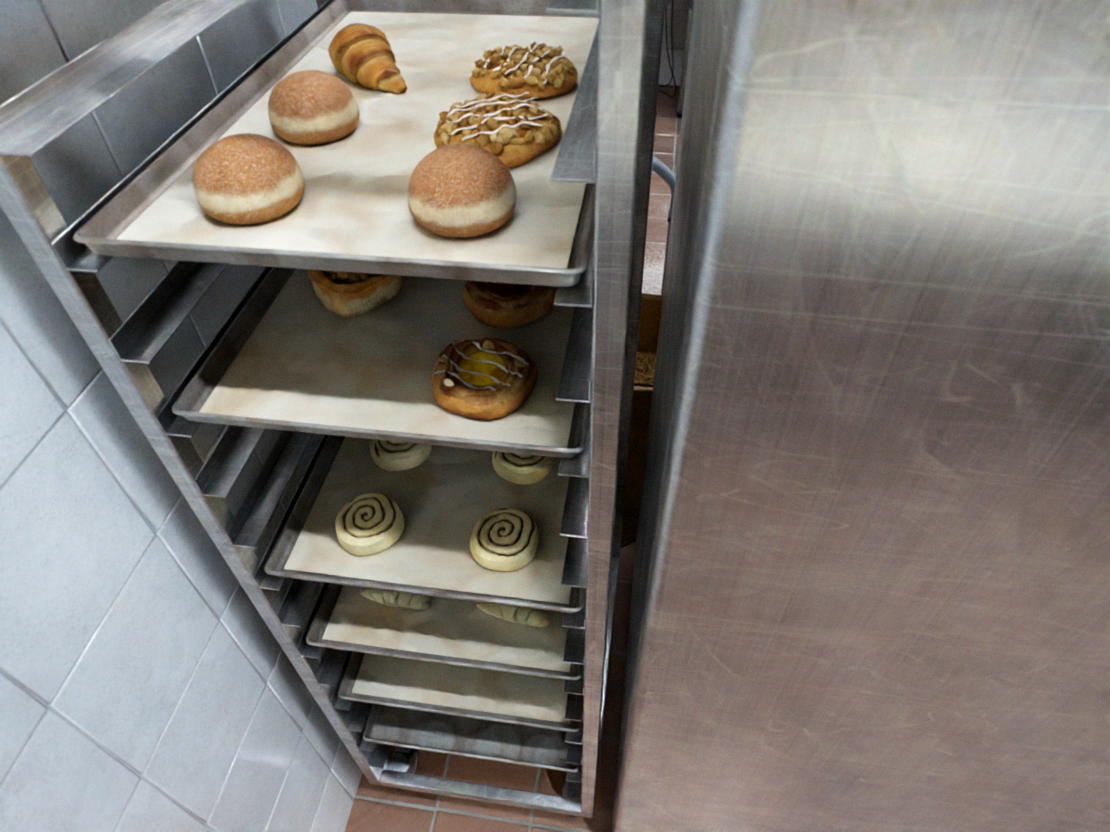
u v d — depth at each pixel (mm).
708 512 543
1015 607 575
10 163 495
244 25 895
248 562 867
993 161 326
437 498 982
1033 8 281
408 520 958
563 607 848
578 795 1336
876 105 316
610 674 1746
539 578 893
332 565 911
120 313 731
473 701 1171
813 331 409
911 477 484
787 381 439
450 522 954
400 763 1495
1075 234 345
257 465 1030
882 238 362
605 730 1654
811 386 439
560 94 741
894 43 297
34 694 666
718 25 405
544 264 534
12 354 608
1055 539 508
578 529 719
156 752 854
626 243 466
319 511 971
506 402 677
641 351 2124
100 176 687
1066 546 512
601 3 366
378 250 552
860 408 446
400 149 668
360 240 562
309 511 975
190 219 589
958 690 687
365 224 578
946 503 497
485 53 774
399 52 841
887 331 402
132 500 778
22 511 633
